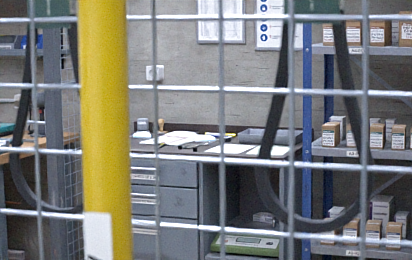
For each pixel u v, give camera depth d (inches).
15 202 171.19
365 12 22.43
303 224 26.91
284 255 139.90
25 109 29.52
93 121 22.61
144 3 163.61
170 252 145.35
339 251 138.55
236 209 158.96
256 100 158.68
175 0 161.36
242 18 23.77
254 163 24.24
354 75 151.74
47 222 178.08
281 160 136.31
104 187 22.84
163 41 163.37
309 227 26.84
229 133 159.23
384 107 150.69
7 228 181.85
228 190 154.39
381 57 149.61
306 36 135.28
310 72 135.90
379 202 143.73
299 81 155.36
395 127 134.52
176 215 143.98
